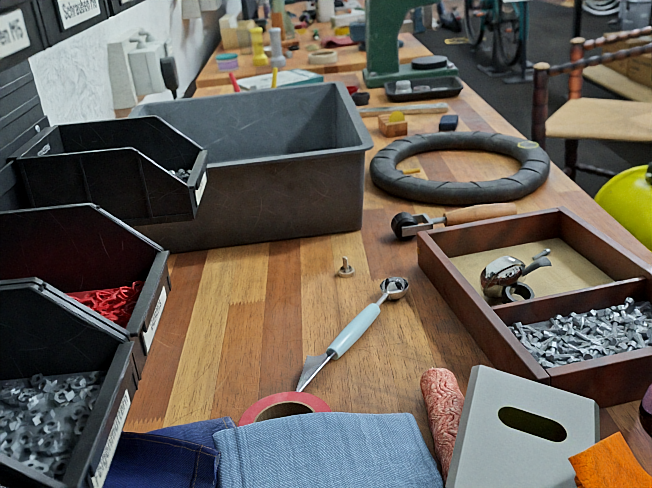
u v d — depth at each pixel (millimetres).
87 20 409
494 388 516
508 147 1120
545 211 813
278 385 629
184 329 736
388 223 937
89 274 538
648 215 1994
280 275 828
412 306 732
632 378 550
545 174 995
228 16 2537
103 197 668
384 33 1660
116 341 415
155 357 692
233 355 681
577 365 540
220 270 857
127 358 401
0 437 369
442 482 454
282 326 721
